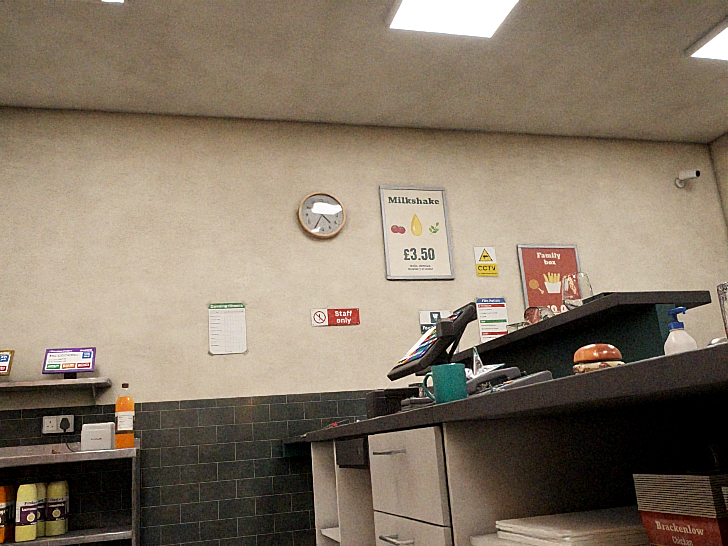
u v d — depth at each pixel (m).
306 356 4.078
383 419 1.892
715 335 4.894
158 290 3.951
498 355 2.621
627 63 4.071
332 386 4.072
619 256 4.854
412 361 2.349
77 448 3.612
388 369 4.190
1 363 3.509
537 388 1.092
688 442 1.667
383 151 4.575
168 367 3.855
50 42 3.437
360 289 4.278
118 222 3.992
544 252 4.688
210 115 4.295
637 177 5.080
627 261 4.861
